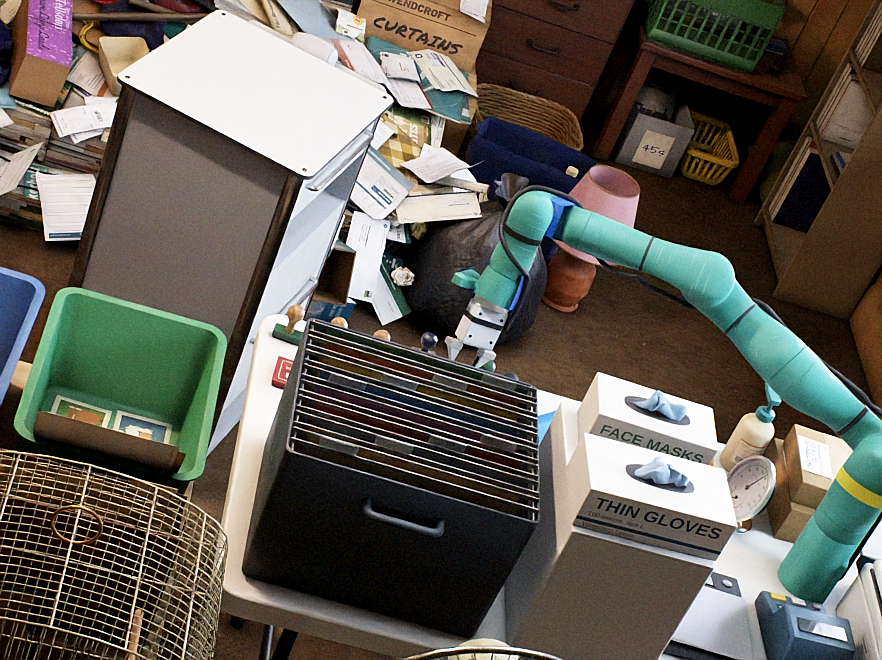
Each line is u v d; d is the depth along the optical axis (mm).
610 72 5834
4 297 2883
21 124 4264
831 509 2843
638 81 5474
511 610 2617
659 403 2570
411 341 4448
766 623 2805
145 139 3319
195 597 3475
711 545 2467
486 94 5354
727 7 5319
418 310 4480
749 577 2933
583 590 2501
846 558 2884
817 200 5487
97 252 3487
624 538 2457
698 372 4809
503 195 4450
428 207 4445
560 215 2876
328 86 3522
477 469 2484
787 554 2954
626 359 4734
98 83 4423
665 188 5637
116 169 3376
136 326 2923
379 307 4472
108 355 2954
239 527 2600
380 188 4443
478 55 5433
